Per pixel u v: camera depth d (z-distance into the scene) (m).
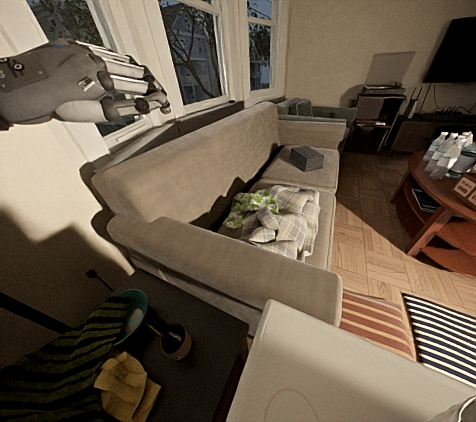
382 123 2.297
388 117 2.470
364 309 0.859
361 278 1.075
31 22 0.519
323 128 1.648
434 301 0.954
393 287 1.023
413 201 1.251
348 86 2.543
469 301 0.945
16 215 0.547
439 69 2.030
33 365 0.393
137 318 0.547
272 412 0.206
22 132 0.522
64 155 0.617
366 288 1.026
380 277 1.075
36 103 0.161
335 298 0.406
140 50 1.052
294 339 0.261
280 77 2.597
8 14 0.469
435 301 0.953
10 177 0.520
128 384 0.412
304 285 0.434
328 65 2.501
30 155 0.546
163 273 0.791
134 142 1.003
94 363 0.435
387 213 1.529
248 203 0.944
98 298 0.836
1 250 0.535
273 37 2.305
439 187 1.027
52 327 0.509
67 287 0.712
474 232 1.003
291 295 0.421
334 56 2.422
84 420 0.382
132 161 0.656
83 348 0.443
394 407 0.205
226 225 0.899
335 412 0.204
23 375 0.372
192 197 0.814
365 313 0.845
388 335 0.773
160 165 0.678
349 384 0.221
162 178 0.673
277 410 0.207
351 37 2.254
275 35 2.295
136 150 0.895
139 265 0.854
